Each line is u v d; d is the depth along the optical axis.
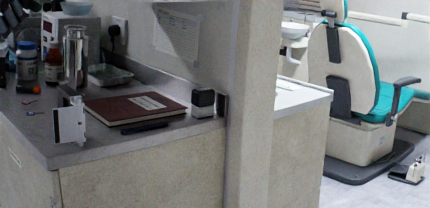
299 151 1.606
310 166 1.679
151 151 1.031
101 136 0.961
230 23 1.219
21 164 0.928
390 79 4.200
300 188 1.648
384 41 4.220
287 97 1.610
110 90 1.293
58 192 0.830
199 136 1.155
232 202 1.235
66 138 0.856
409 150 3.489
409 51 4.089
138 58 1.463
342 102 2.998
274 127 1.471
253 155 1.246
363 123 3.010
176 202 1.112
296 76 3.434
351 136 3.138
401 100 3.263
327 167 3.045
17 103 1.042
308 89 1.742
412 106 4.089
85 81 1.190
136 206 1.006
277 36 1.257
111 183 0.942
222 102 1.218
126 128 1.034
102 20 1.587
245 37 1.175
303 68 3.397
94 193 0.904
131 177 0.988
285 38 3.280
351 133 3.137
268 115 1.275
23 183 0.938
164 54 1.382
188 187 1.142
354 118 3.022
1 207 1.124
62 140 0.849
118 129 1.019
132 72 1.450
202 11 1.278
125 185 0.975
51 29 1.390
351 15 3.796
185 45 1.320
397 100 2.971
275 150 1.493
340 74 2.951
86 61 1.189
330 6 2.776
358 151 3.112
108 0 1.558
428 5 3.976
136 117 1.072
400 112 3.237
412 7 4.058
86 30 1.456
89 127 0.997
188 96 1.294
